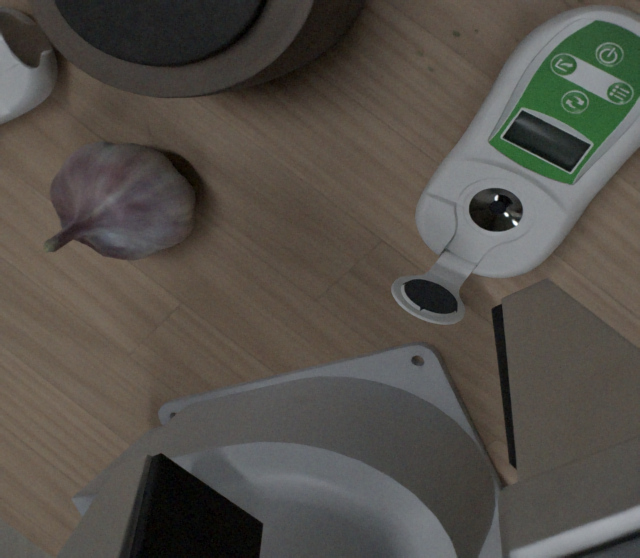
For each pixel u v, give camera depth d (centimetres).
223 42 38.7
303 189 47.3
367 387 48.3
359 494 42.9
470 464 47.2
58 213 47.3
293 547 39.7
